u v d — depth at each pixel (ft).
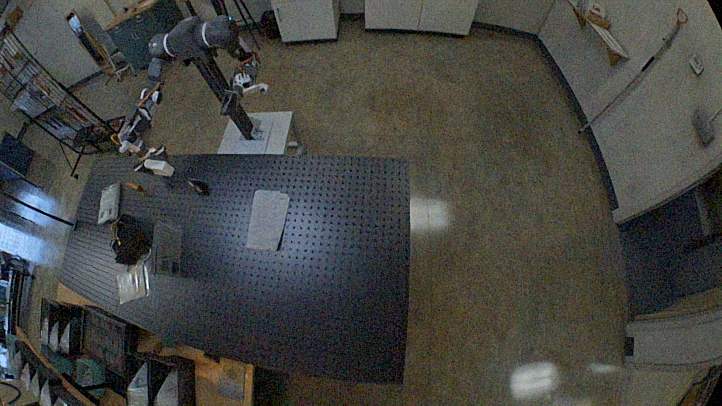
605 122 4.919
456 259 4.910
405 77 6.981
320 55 7.663
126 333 2.911
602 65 4.552
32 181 7.409
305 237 2.590
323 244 2.548
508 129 6.056
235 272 2.492
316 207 2.709
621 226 4.667
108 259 2.636
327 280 2.406
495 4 6.825
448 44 7.591
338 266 2.451
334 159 2.923
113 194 2.945
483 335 4.262
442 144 5.986
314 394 4.094
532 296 4.421
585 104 5.680
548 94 6.537
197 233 2.693
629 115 3.929
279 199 2.758
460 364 4.095
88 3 5.514
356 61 7.403
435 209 5.361
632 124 3.872
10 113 8.462
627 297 3.920
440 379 4.025
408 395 3.963
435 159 5.836
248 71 2.777
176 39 2.228
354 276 2.403
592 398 3.140
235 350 2.178
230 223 2.711
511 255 4.815
